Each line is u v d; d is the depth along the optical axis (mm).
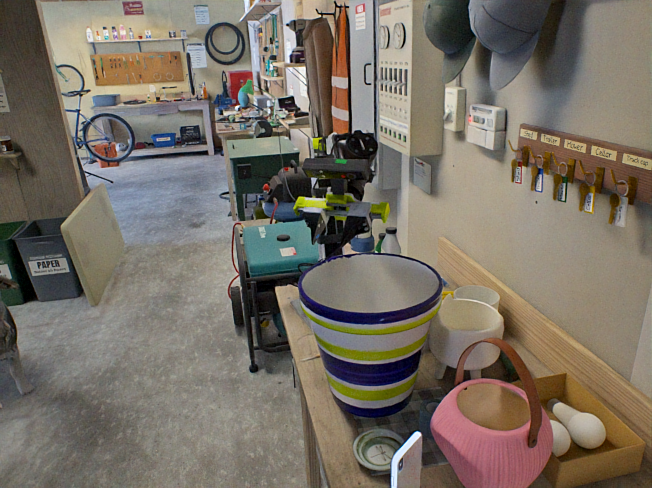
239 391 2491
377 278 1082
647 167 783
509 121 1168
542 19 907
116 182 6793
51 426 2309
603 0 850
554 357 1070
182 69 8269
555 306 1080
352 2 1936
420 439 736
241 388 2512
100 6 7701
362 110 1977
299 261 2457
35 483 2000
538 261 1121
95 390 2546
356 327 840
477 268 1366
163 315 3253
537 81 1049
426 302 858
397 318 835
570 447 878
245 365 2695
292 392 2466
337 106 2293
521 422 836
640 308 851
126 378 2630
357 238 2188
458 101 1353
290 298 1459
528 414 827
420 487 817
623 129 841
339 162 891
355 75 2015
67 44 7781
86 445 2186
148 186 6509
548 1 892
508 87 1155
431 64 1438
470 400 876
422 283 1013
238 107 6275
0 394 2548
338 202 926
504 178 1217
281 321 2567
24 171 3570
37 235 3660
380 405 951
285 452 2100
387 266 1073
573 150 944
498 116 1169
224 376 2611
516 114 1137
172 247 4401
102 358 2815
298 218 3351
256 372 2632
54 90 3431
